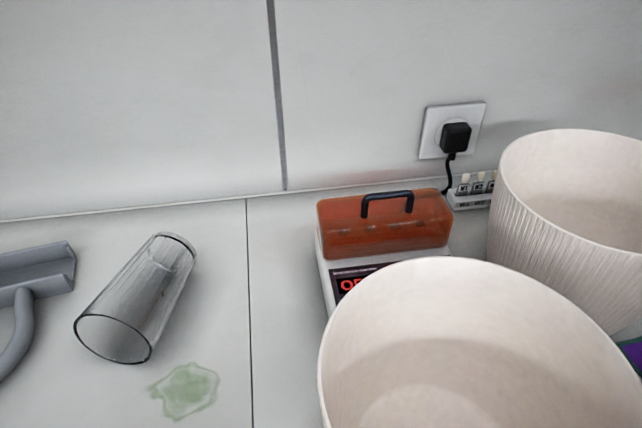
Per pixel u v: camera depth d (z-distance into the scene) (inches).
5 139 21.14
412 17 20.13
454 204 24.07
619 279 14.14
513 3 20.42
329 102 22.33
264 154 23.80
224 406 16.25
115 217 24.30
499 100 23.77
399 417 15.69
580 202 20.47
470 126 24.15
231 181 24.66
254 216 24.21
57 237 23.16
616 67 23.51
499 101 23.81
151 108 21.15
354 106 22.69
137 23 18.61
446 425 15.47
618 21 21.81
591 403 11.79
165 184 24.14
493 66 22.38
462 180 23.60
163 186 24.21
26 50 18.70
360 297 12.85
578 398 12.26
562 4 20.81
